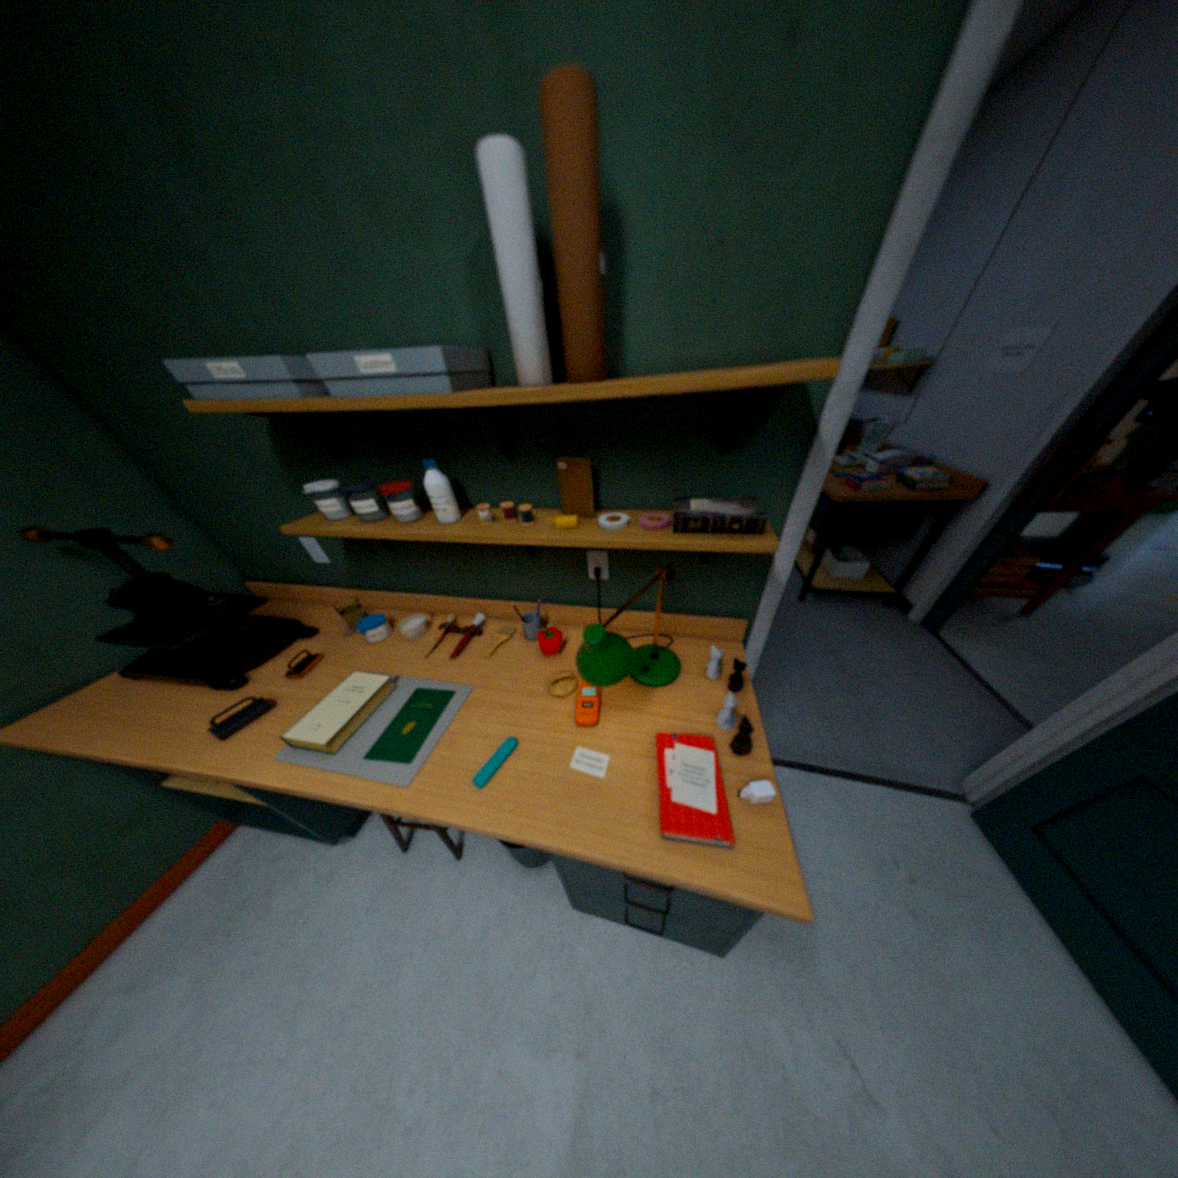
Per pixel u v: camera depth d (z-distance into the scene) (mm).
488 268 697
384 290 761
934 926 1182
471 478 988
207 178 727
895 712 1816
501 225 558
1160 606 2367
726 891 600
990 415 1981
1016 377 1872
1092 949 1083
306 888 1379
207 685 1086
